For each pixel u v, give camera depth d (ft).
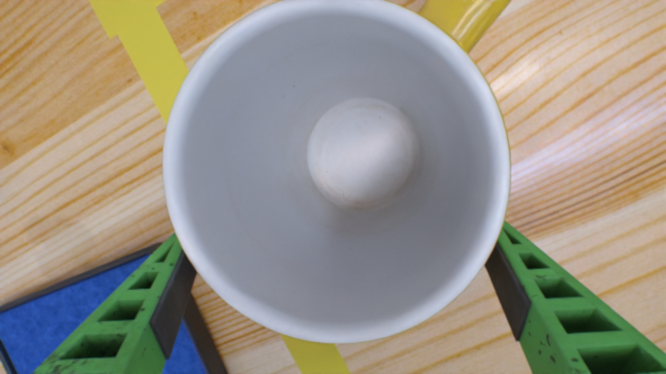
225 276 0.374
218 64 0.346
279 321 0.365
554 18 0.615
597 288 0.661
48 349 0.772
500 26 0.627
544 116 0.636
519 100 0.638
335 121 0.659
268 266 0.440
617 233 0.645
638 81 0.611
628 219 0.640
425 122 0.582
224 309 0.758
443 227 0.453
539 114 0.637
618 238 0.646
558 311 0.300
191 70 0.341
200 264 0.365
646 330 0.660
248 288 0.383
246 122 0.476
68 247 0.786
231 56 0.349
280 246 0.495
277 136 0.574
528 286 0.320
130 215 0.758
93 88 0.733
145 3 0.697
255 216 0.494
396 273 0.447
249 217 0.479
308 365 0.750
